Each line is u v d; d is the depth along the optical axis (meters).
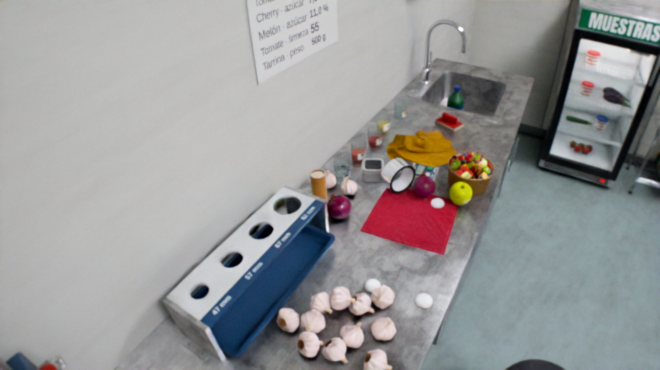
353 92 1.524
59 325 0.669
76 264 0.680
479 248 2.291
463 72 2.168
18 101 0.511
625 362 1.610
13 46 0.481
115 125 0.686
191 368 0.832
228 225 1.084
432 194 1.311
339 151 1.542
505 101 1.859
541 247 2.263
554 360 1.670
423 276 1.036
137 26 0.661
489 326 1.860
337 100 1.430
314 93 1.280
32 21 0.493
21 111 0.520
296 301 0.987
